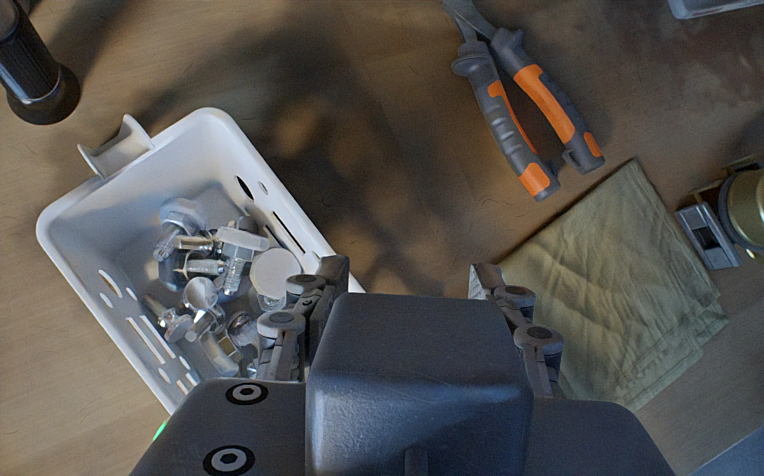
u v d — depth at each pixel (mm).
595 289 415
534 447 99
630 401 410
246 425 102
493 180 416
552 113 413
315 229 290
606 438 102
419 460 76
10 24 263
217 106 376
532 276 402
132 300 319
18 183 339
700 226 433
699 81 480
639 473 93
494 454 78
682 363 426
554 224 411
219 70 381
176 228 326
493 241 408
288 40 395
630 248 429
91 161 276
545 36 449
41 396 323
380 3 417
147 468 90
